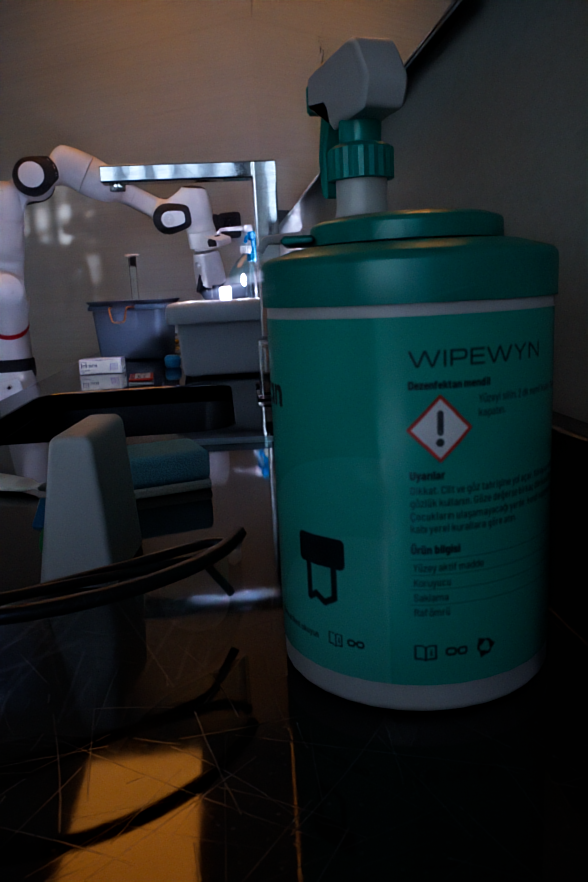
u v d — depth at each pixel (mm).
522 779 228
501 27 409
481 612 259
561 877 190
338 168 381
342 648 270
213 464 669
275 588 384
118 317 1788
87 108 2700
